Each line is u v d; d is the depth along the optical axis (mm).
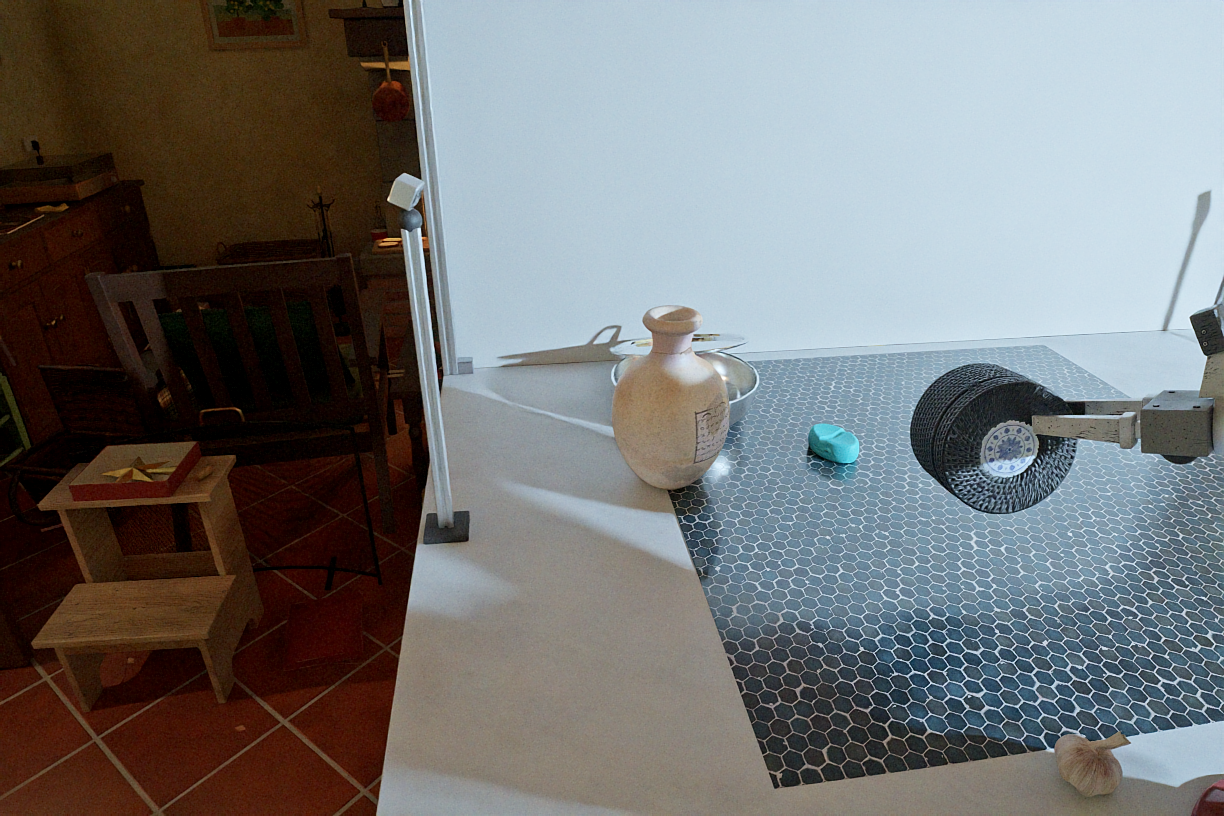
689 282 1537
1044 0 1379
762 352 1625
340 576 2274
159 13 3895
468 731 754
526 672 824
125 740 1734
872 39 1373
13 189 3206
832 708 775
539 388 1470
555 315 1531
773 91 1393
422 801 684
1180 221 1618
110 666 1941
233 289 2028
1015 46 1410
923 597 925
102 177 3469
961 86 1431
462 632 879
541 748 736
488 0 1267
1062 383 1476
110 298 1964
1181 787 682
